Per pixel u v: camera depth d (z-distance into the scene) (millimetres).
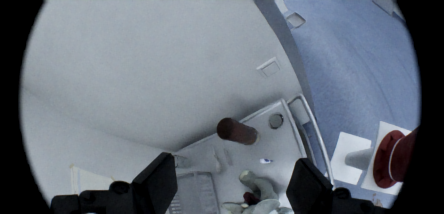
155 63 407
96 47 283
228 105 673
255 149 573
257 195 425
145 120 643
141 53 363
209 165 680
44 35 113
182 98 569
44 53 153
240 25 362
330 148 1015
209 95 587
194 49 402
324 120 1152
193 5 291
